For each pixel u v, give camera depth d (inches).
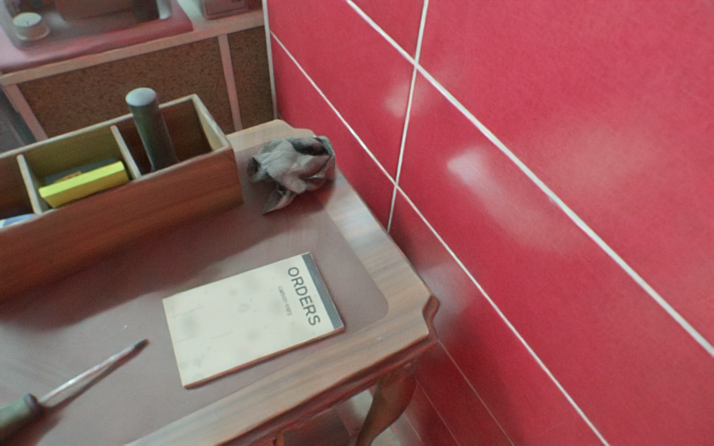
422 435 41.47
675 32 11.75
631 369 17.21
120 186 20.40
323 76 31.52
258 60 42.67
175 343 20.11
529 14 15.39
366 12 23.99
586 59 14.20
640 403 17.43
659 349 15.77
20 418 17.48
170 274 22.45
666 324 15.16
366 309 22.00
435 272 27.95
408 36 21.66
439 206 24.83
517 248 20.45
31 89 34.80
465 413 31.65
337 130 32.84
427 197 25.57
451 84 20.25
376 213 32.29
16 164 21.56
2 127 34.44
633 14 12.49
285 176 24.46
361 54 26.01
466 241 23.81
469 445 33.07
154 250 23.19
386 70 24.37
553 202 17.58
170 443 18.06
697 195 12.79
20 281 20.79
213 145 24.47
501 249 21.49
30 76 34.00
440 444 38.25
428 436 40.14
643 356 16.49
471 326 26.55
